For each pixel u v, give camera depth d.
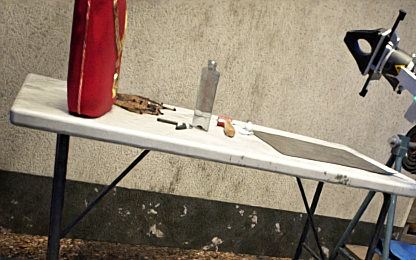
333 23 2.236
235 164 1.229
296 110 2.355
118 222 2.242
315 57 2.274
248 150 1.270
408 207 2.917
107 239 2.258
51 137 1.985
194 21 2.002
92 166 2.098
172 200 2.298
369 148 2.619
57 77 1.899
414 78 0.885
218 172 2.339
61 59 1.877
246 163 1.237
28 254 1.950
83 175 2.100
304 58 2.255
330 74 2.341
